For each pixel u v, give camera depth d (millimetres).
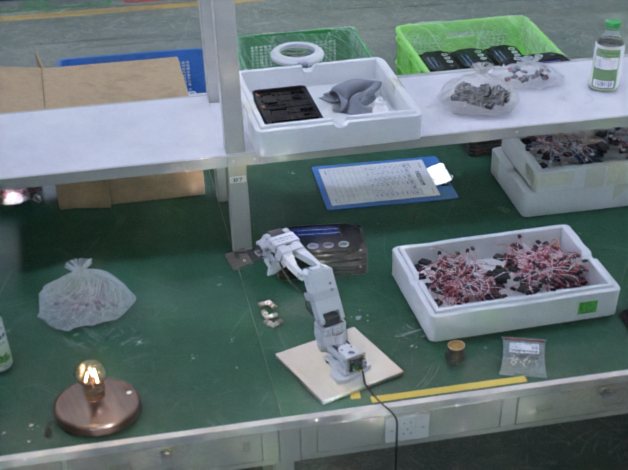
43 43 5466
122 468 2344
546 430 3251
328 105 2807
